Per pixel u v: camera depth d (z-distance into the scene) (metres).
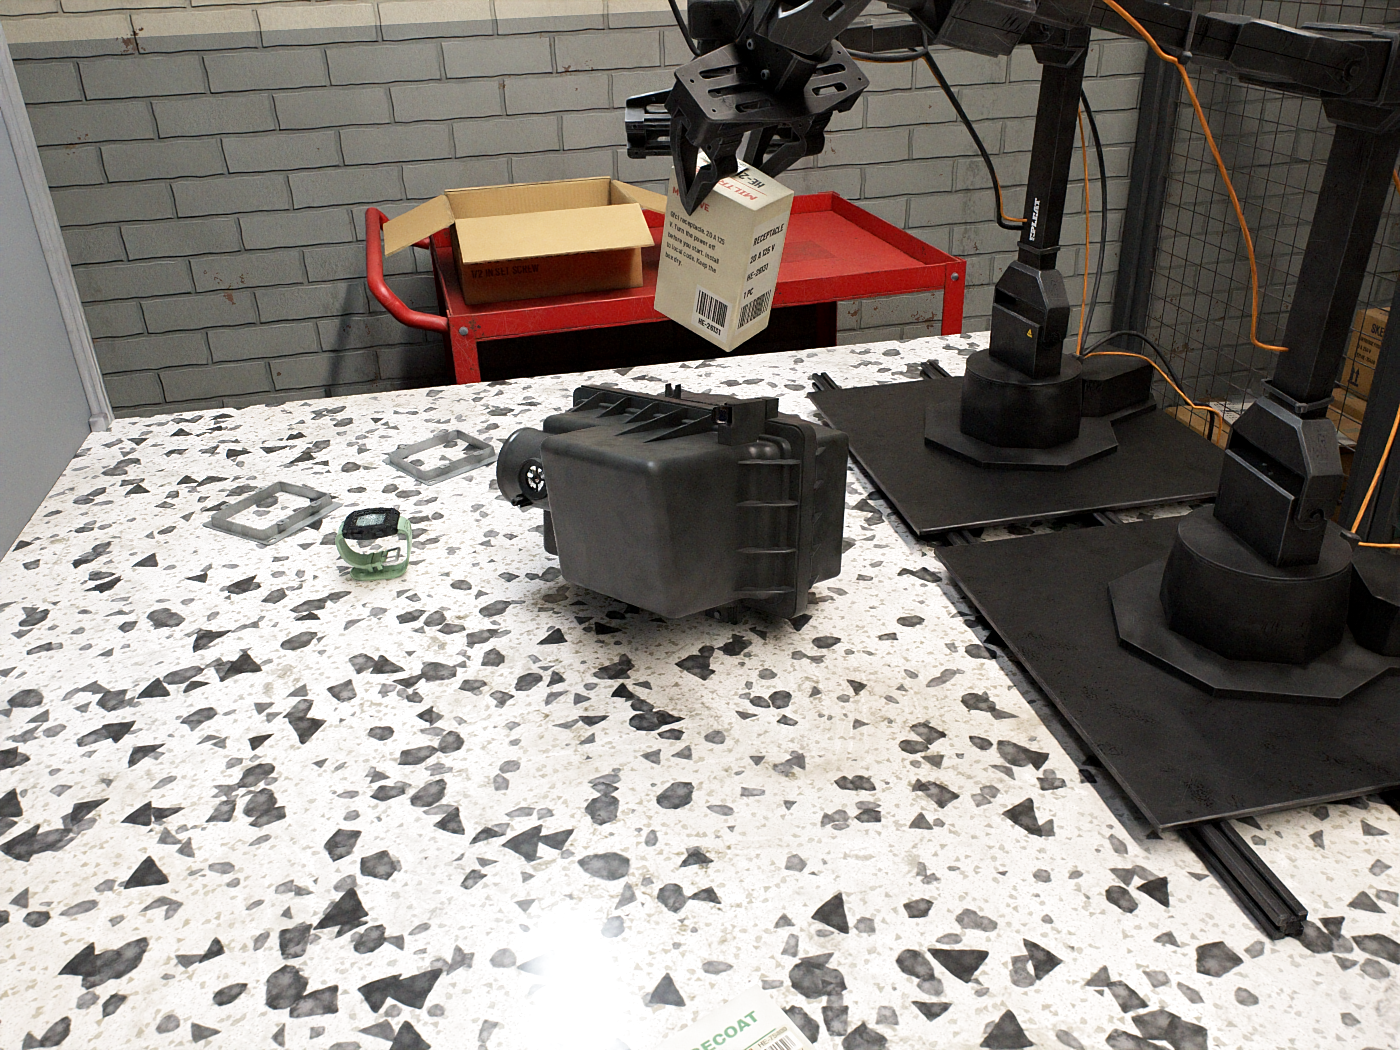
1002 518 1.109
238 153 2.165
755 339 2.569
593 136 2.298
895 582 1.060
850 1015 0.642
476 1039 0.636
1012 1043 0.622
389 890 0.737
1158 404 2.895
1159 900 0.709
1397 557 0.912
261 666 0.971
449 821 0.793
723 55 0.729
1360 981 0.651
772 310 2.548
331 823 0.795
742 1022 0.600
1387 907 0.698
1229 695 0.843
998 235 2.593
